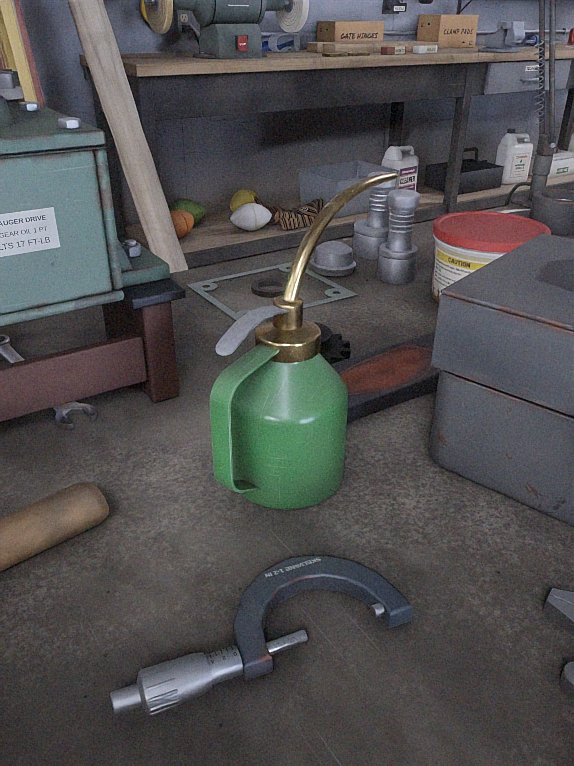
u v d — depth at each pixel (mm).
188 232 2769
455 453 437
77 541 389
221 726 289
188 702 299
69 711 295
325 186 3067
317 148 3394
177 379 527
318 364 393
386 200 814
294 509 416
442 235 666
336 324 662
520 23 2965
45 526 369
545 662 319
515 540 393
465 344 400
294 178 3394
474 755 279
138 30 2673
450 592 357
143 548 384
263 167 3265
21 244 409
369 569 354
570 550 386
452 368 413
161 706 286
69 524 377
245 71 2376
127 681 308
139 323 497
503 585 362
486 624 339
